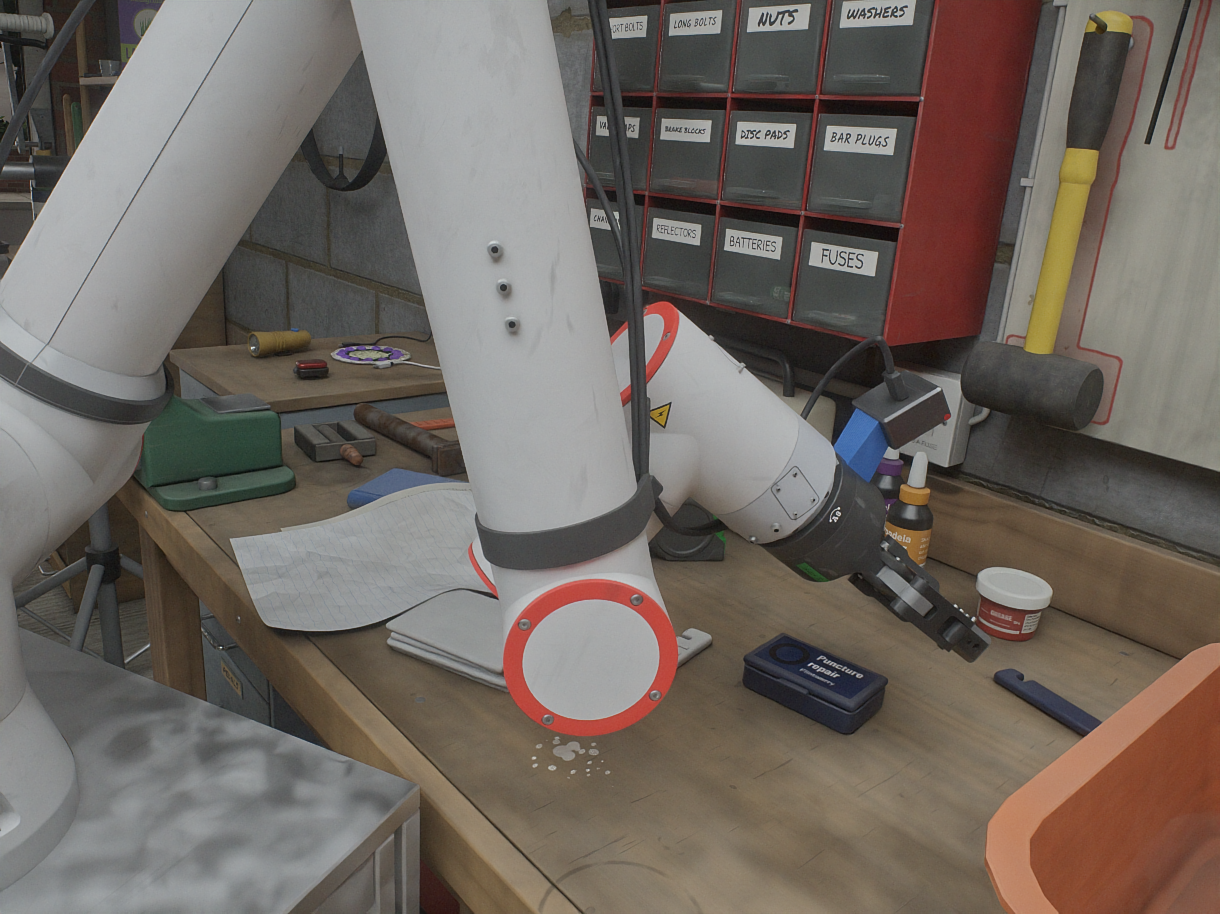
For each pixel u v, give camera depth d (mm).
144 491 975
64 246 473
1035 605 781
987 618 805
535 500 404
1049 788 366
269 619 734
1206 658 478
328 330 2033
